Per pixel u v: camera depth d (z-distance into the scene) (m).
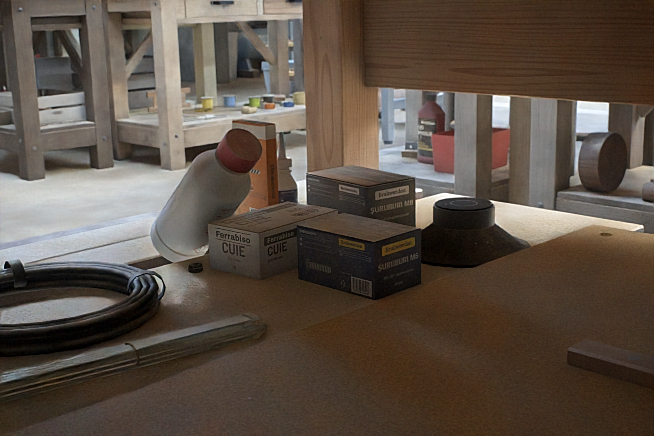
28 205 3.529
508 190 2.804
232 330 0.673
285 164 1.018
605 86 0.949
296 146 4.774
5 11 3.880
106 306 0.760
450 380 0.552
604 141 2.404
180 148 4.182
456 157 2.706
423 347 0.605
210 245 0.854
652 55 0.907
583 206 2.439
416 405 0.520
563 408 0.511
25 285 0.798
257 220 0.854
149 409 0.523
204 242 0.894
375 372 0.567
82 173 4.169
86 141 4.181
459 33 1.068
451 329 0.637
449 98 3.565
